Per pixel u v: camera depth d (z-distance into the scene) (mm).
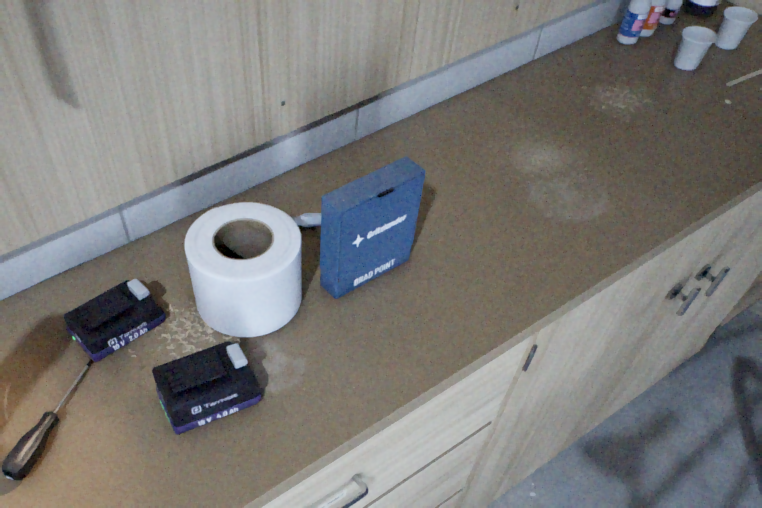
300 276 879
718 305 1615
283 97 963
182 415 780
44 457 792
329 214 824
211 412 801
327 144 1106
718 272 1378
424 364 863
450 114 1176
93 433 810
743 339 2052
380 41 997
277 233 847
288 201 1049
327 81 990
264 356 874
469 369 872
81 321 857
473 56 1168
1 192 810
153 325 897
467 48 1119
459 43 1099
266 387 845
